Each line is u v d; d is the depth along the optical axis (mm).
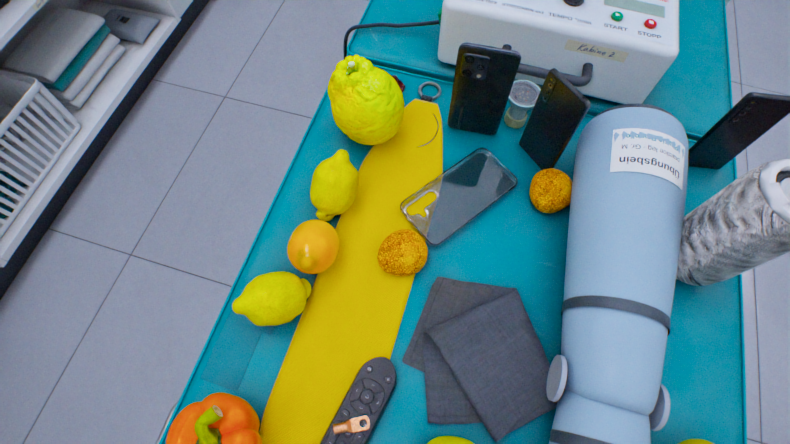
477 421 476
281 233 575
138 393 1073
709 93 689
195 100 1475
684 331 524
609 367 408
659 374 415
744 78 1551
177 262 1223
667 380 500
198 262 1224
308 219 584
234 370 499
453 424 478
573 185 544
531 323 512
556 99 518
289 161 1373
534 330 524
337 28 1630
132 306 1167
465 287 531
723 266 468
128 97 1430
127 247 1241
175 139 1405
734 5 1724
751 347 1137
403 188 605
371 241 570
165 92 1489
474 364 488
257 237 577
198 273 1210
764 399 1081
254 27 1629
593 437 391
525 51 625
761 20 1688
